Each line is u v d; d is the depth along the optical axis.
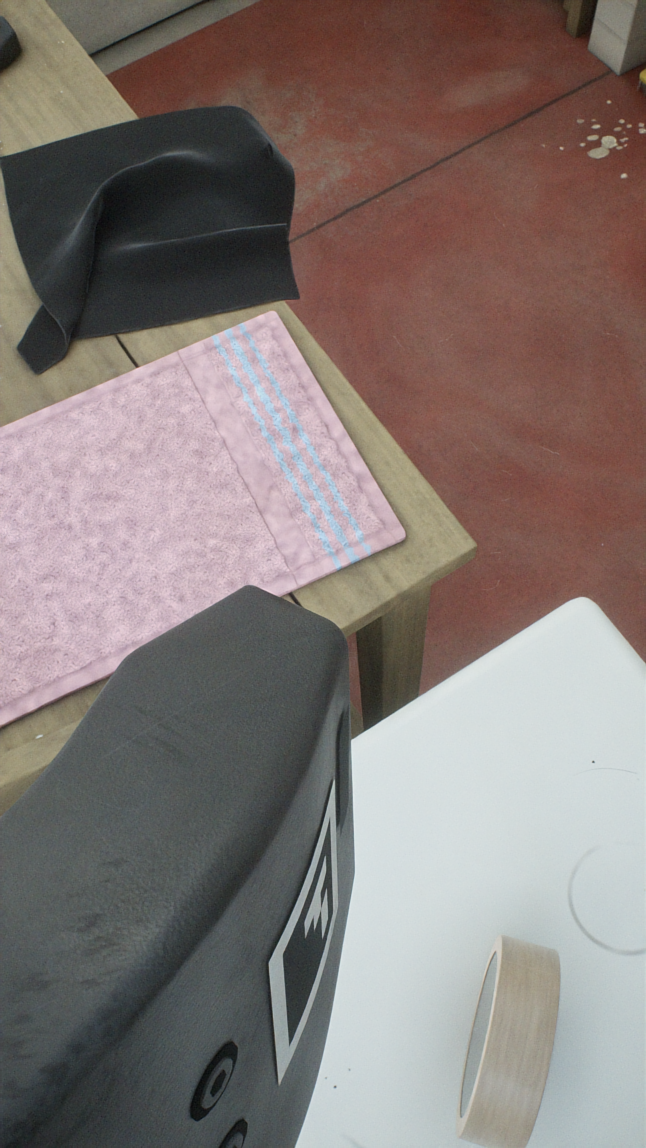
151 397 0.706
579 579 1.551
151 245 0.746
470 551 0.649
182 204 0.782
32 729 0.617
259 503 0.665
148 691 0.113
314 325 1.786
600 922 0.557
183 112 0.822
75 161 0.808
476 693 0.617
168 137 0.812
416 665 0.892
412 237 1.853
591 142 1.918
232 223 0.775
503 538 1.589
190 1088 0.096
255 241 0.746
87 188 0.795
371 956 0.559
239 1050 0.105
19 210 0.791
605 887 0.565
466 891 0.569
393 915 0.567
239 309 0.738
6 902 0.087
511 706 0.612
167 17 2.144
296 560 0.647
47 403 0.716
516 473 1.635
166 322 0.735
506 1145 0.454
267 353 0.714
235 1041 0.103
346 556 0.645
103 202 0.762
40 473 0.687
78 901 0.087
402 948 0.559
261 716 0.111
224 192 0.790
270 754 0.105
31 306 0.754
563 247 1.818
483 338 1.749
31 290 0.760
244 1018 0.104
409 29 2.083
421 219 1.869
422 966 0.555
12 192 0.799
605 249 1.810
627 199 1.854
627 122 1.933
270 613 0.130
